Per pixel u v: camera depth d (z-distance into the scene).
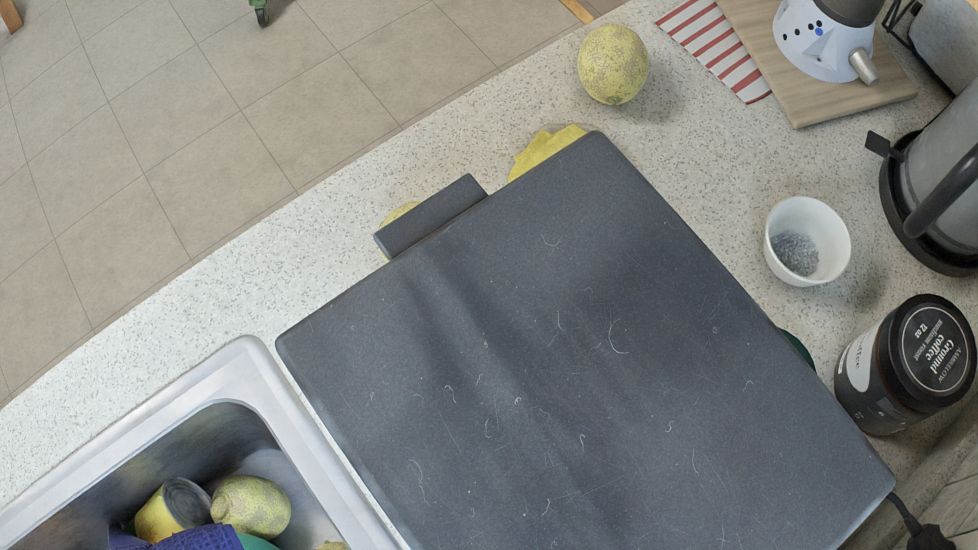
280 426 0.660
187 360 0.685
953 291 0.713
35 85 1.936
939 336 0.567
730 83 0.803
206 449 0.737
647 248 0.360
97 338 0.692
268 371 0.678
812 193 0.755
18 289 1.684
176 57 1.950
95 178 1.804
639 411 0.330
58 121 1.879
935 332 0.569
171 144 1.838
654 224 0.365
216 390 0.672
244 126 1.856
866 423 0.636
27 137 1.862
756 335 0.344
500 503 0.315
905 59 0.833
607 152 0.380
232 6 2.018
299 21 1.988
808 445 0.323
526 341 0.343
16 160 1.833
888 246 0.733
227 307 0.705
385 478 0.319
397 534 0.628
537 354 0.340
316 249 0.728
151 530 0.696
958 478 0.544
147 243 1.731
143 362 0.683
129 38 1.986
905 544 0.526
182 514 0.707
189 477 0.761
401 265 0.356
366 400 0.332
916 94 0.797
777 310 0.706
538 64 0.813
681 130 0.782
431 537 0.309
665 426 0.328
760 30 0.822
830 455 0.321
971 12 0.686
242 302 0.707
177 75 1.925
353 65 1.925
